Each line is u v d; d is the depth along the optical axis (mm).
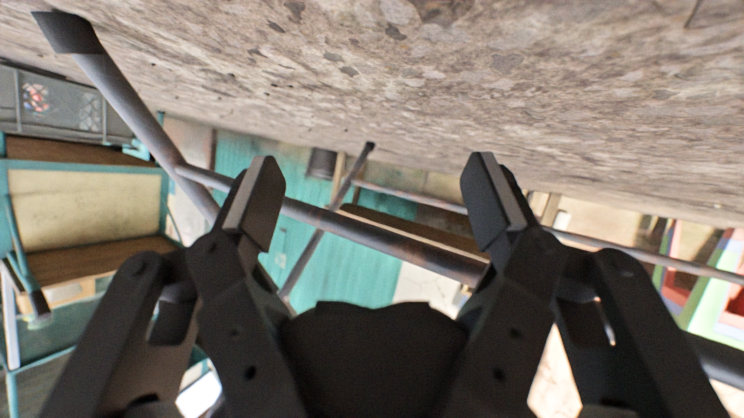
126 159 1487
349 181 528
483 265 115
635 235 1299
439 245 1342
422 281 1881
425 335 53
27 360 1178
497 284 58
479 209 87
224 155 3065
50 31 154
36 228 1071
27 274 903
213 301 54
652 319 53
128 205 1340
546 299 56
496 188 78
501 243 75
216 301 54
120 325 55
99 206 1236
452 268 117
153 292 61
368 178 2124
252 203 78
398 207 2000
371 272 2167
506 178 86
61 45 158
